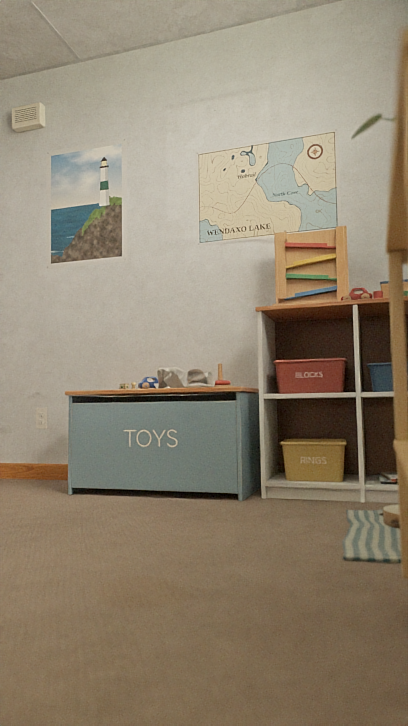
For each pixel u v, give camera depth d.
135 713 0.694
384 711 0.692
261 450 2.252
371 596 1.095
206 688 0.750
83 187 3.003
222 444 2.217
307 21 2.682
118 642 0.899
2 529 1.748
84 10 2.678
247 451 2.293
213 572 1.261
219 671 0.797
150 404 2.326
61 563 1.355
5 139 3.187
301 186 2.631
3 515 1.976
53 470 2.923
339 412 2.481
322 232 2.451
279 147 2.678
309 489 2.201
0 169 3.184
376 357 2.449
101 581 1.210
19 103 3.174
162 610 1.034
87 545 1.525
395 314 1.252
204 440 2.241
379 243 2.503
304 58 2.673
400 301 1.251
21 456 3.006
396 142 0.746
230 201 2.736
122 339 2.868
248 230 2.696
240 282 2.692
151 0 2.617
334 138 2.599
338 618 0.985
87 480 2.392
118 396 2.815
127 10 2.680
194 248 2.780
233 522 1.790
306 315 2.424
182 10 2.684
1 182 3.175
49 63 3.079
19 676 0.794
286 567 1.292
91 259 2.955
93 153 2.998
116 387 2.859
